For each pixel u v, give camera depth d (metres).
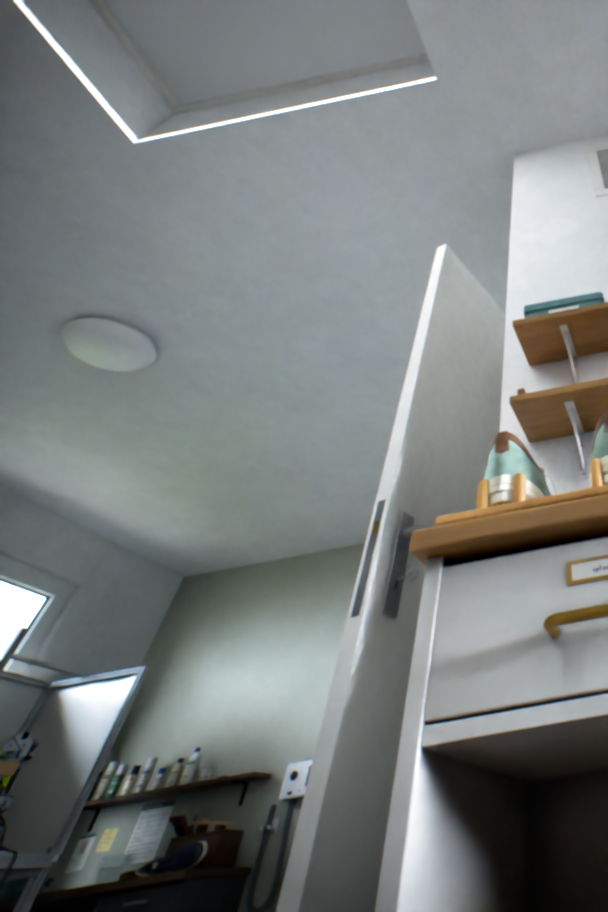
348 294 2.552
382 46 2.175
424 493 1.206
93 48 1.870
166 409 2.954
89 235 2.189
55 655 3.352
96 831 3.164
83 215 2.127
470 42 1.858
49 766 2.860
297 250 2.352
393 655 0.951
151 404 2.913
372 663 0.905
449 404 1.451
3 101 1.816
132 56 2.023
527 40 1.874
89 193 2.069
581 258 1.518
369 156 2.097
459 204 2.288
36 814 2.708
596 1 1.816
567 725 0.426
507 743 0.449
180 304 2.479
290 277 2.446
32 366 2.632
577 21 1.851
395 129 2.036
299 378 2.907
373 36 2.169
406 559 1.064
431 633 0.478
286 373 2.869
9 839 2.646
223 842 2.821
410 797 0.394
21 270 2.263
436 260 1.778
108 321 2.460
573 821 0.617
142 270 2.331
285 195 2.168
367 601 0.945
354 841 0.761
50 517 3.479
